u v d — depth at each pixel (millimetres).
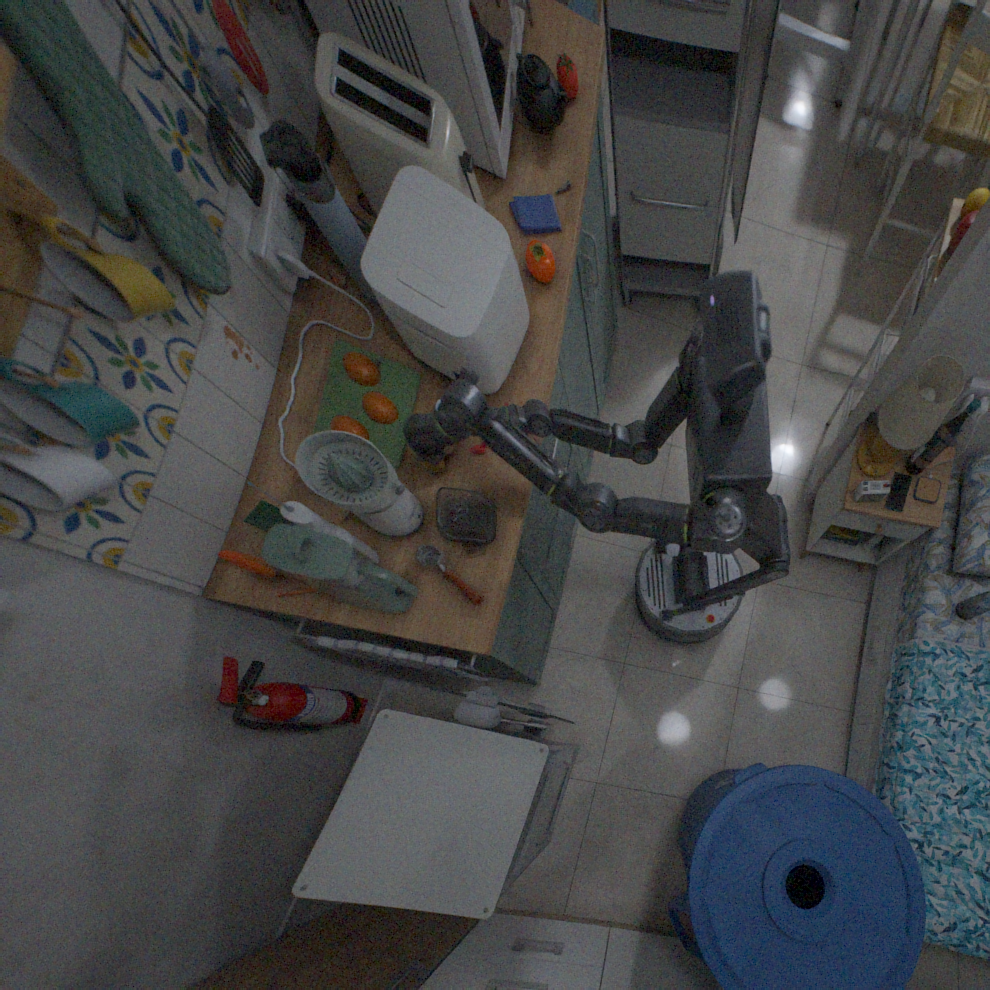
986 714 1809
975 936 1697
